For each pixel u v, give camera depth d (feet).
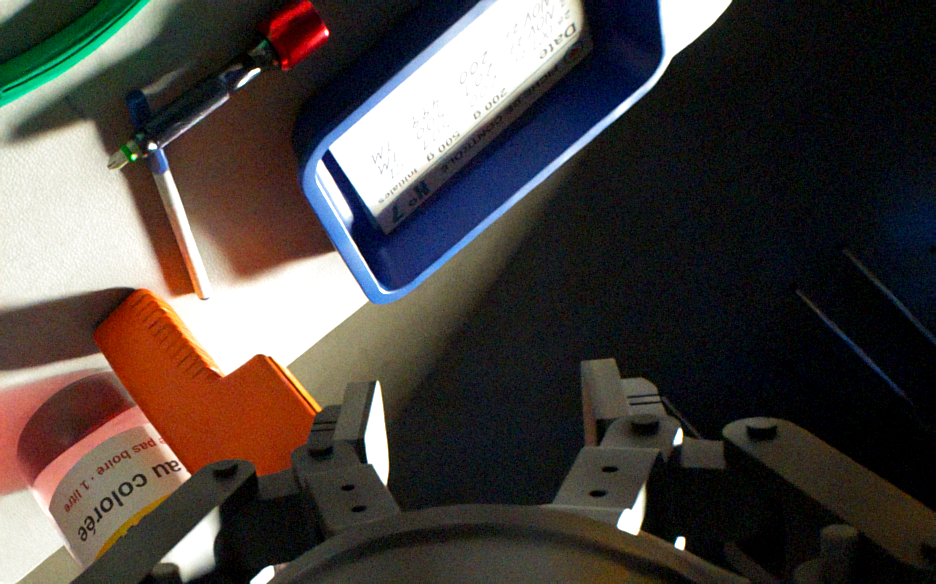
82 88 1.639
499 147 2.221
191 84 1.741
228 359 2.304
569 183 7.412
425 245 2.232
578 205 7.668
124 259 1.937
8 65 1.531
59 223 1.801
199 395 1.878
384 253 2.250
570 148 2.188
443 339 7.998
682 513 0.704
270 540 0.763
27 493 2.269
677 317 9.868
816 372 13.061
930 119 9.701
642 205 8.131
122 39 1.615
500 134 2.214
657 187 8.059
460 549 0.439
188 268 2.011
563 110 2.201
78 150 1.716
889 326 13.276
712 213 8.802
